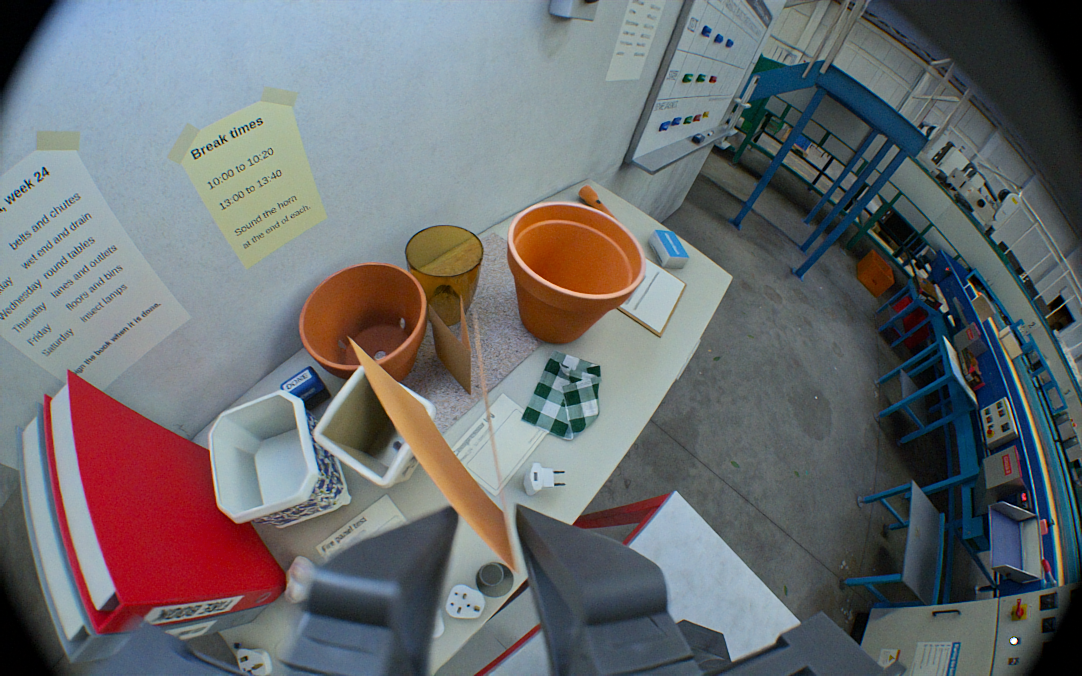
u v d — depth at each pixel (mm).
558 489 520
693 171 2363
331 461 420
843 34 1254
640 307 764
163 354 307
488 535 113
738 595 429
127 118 137
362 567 56
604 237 627
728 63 1228
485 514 150
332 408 360
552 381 623
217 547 256
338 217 461
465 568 427
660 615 55
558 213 613
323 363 406
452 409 557
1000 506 673
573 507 507
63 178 105
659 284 823
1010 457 758
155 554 156
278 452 429
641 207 1851
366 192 474
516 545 460
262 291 419
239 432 372
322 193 409
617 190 1363
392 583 53
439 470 129
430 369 588
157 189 206
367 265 510
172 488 247
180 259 275
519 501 498
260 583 281
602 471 549
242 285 381
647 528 482
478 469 512
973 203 1873
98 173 138
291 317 500
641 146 1164
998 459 839
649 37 704
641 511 589
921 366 2122
